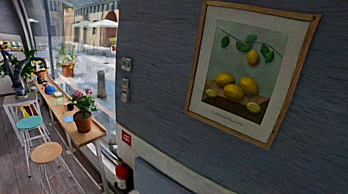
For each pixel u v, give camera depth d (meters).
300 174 0.558
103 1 3.273
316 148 0.502
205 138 0.814
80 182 1.805
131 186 1.419
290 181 0.590
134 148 1.224
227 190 0.799
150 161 1.145
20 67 1.823
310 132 0.506
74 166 2.019
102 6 3.413
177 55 0.782
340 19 0.384
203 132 0.812
